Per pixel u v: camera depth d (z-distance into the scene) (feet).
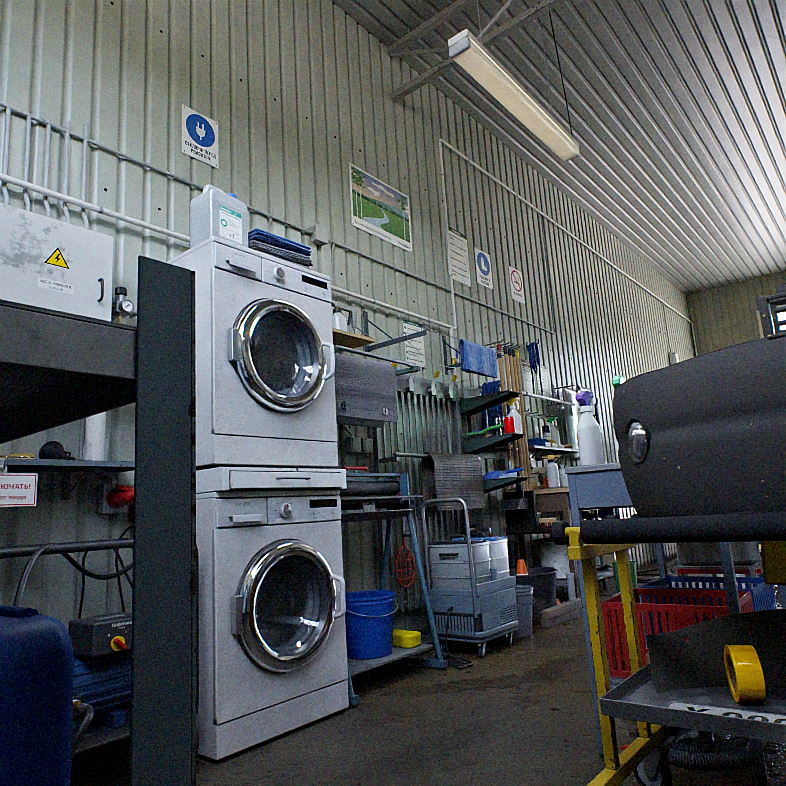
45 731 1.122
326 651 7.706
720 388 4.018
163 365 1.111
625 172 20.683
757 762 5.151
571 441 18.025
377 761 6.202
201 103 9.882
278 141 11.103
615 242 25.578
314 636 7.469
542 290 19.018
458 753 6.277
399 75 14.665
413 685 8.834
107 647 5.951
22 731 1.093
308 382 8.134
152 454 1.066
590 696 7.839
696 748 5.783
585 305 21.660
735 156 20.120
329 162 12.151
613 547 5.013
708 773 5.479
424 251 14.276
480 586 10.314
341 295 11.728
